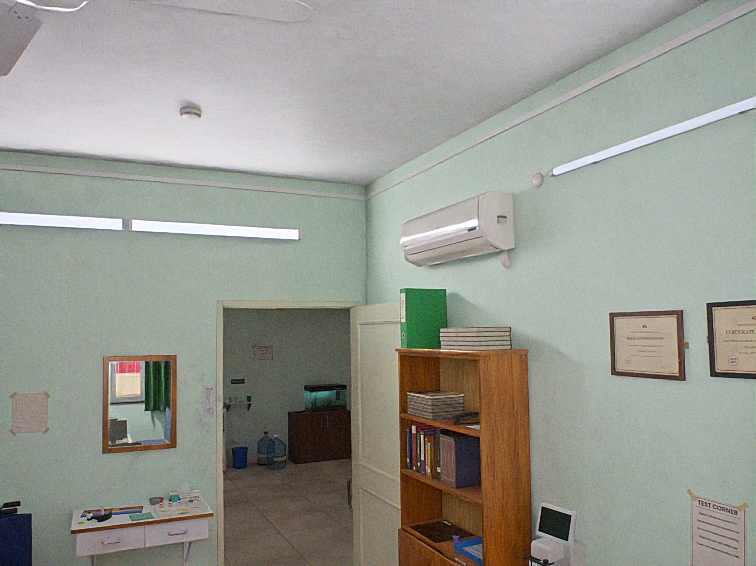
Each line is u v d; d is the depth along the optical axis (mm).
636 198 2285
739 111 1879
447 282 3523
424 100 2917
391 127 3303
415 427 3302
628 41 2309
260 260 4218
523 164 2911
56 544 3502
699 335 2026
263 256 4230
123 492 3697
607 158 2414
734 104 1886
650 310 2216
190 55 2387
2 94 2698
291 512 6108
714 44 1983
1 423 3428
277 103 2924
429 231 3323
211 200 4096
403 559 3267
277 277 4264
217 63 2467
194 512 3509
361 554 4239
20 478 3448
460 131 3384
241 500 6561
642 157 2261
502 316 3039
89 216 3739
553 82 2710
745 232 1881
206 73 2561
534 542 2263
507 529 2695
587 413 2493
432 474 3124
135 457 3747
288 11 1405
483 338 2811
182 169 4024
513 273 2966
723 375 1921
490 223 2898
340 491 6912
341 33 2238
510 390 2762
